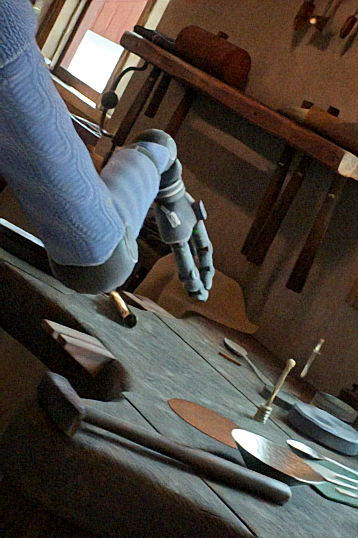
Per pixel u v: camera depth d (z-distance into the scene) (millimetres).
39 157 1861
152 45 3620
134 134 3848
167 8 3927
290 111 3145
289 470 2125
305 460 2289
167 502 1821
